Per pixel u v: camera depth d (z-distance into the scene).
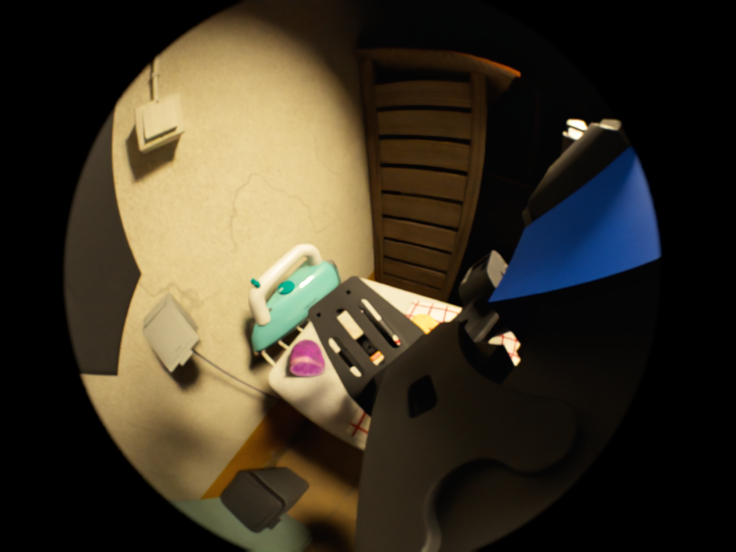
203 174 0.195
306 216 0.475
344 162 0.541
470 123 0.378
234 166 0.243
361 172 0.655
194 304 0.241
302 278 0.386
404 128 0.504
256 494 0.212
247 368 0.388
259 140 0.263
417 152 0.549
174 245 0.186
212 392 0.277
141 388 0.102
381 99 0.451
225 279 0.302
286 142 0.323
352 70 0.357
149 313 0.145
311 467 0.557
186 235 0.203
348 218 0.674
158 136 0.075
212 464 0.204
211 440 0.238
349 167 0.576
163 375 0.161
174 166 0.138
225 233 0.278
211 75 0.090
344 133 0.482
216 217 0.250
